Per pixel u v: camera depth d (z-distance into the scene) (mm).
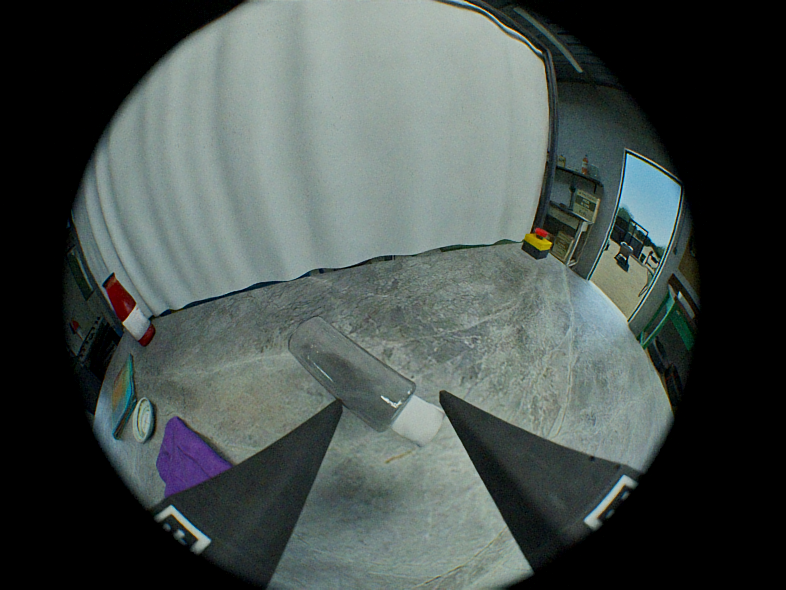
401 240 395
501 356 205
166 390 136
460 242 456
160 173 117
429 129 251
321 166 252
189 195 188
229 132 153
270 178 239
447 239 439
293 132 206
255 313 292
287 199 281
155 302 269
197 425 117
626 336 144
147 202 133
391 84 177
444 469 113
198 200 205
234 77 79
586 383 130
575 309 243
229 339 243
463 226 425
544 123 232
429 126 246
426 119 234
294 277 369
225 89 89
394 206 345
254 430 139
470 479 98
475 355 212
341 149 248
